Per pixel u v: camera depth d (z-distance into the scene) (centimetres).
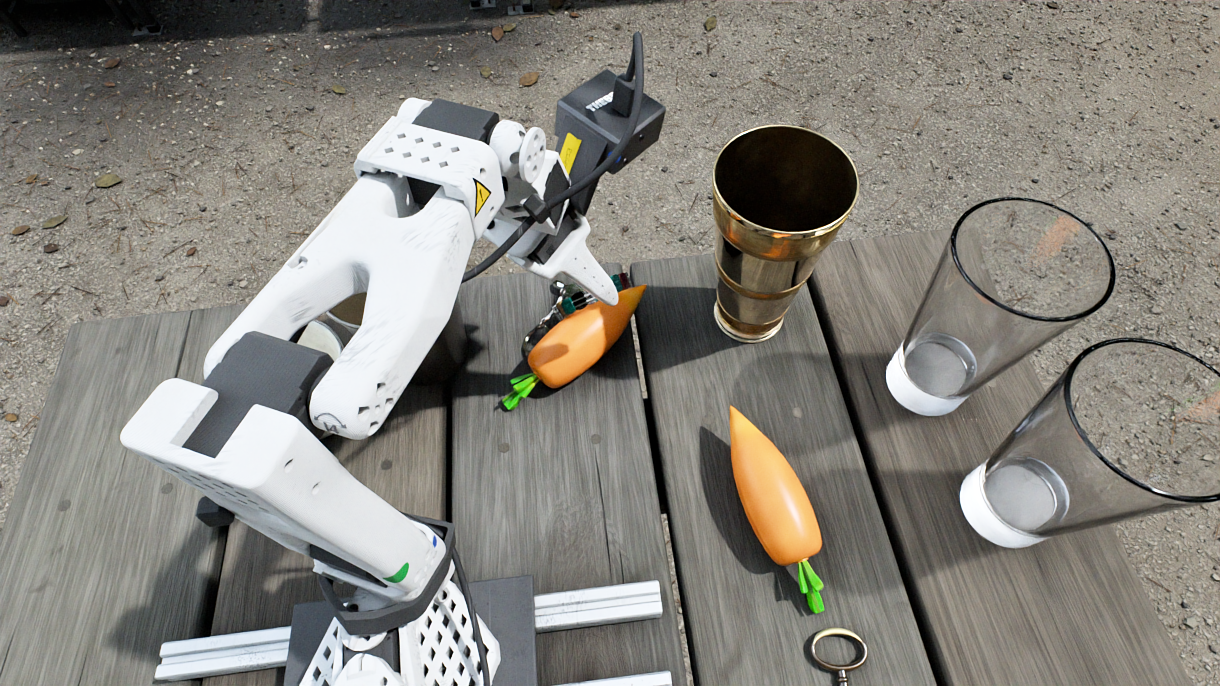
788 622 43.1
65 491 47.9
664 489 48.8
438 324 25.1
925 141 167.6
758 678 41.5
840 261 57.1
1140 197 157.8
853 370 52.0
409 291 24.0
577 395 51.1
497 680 39.2
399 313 23.4
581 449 49.0
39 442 49.7
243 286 147.2
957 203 157.6
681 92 177.4
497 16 193.8
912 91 176.3
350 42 188.0
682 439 49.3
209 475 19.6
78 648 42.8
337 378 21.8
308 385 22.0
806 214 47.2
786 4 195.2
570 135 34.3
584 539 45.8
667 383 51.6
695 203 158.5
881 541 45.5
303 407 21.8
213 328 54.4
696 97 176.4
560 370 48.8
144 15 186.3
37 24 192.7
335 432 22.1
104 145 169.3
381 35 189.6
